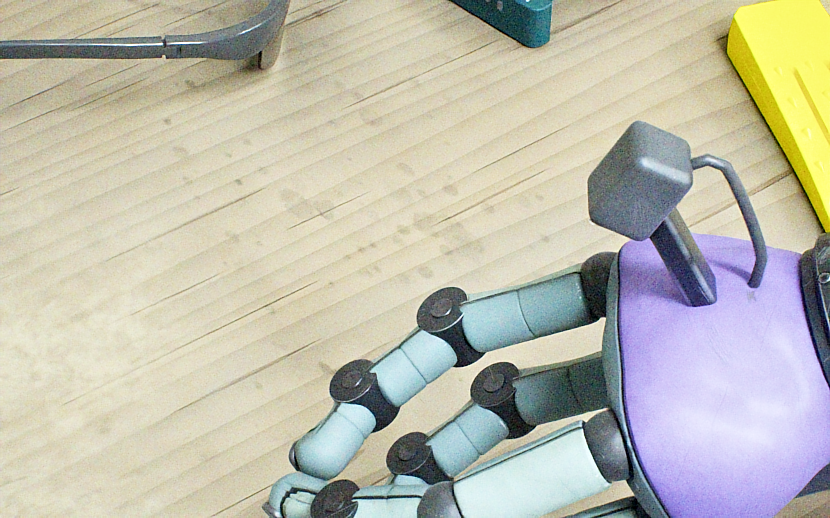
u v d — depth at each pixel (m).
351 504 0.568
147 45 0.842
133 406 0.768
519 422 0.627
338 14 0.938
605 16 0.942
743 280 0.548
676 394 0.534
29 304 0.804
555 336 0.798
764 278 0.547
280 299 0.809
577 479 0.542
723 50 0.926
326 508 0.571
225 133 0.879
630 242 0.581
